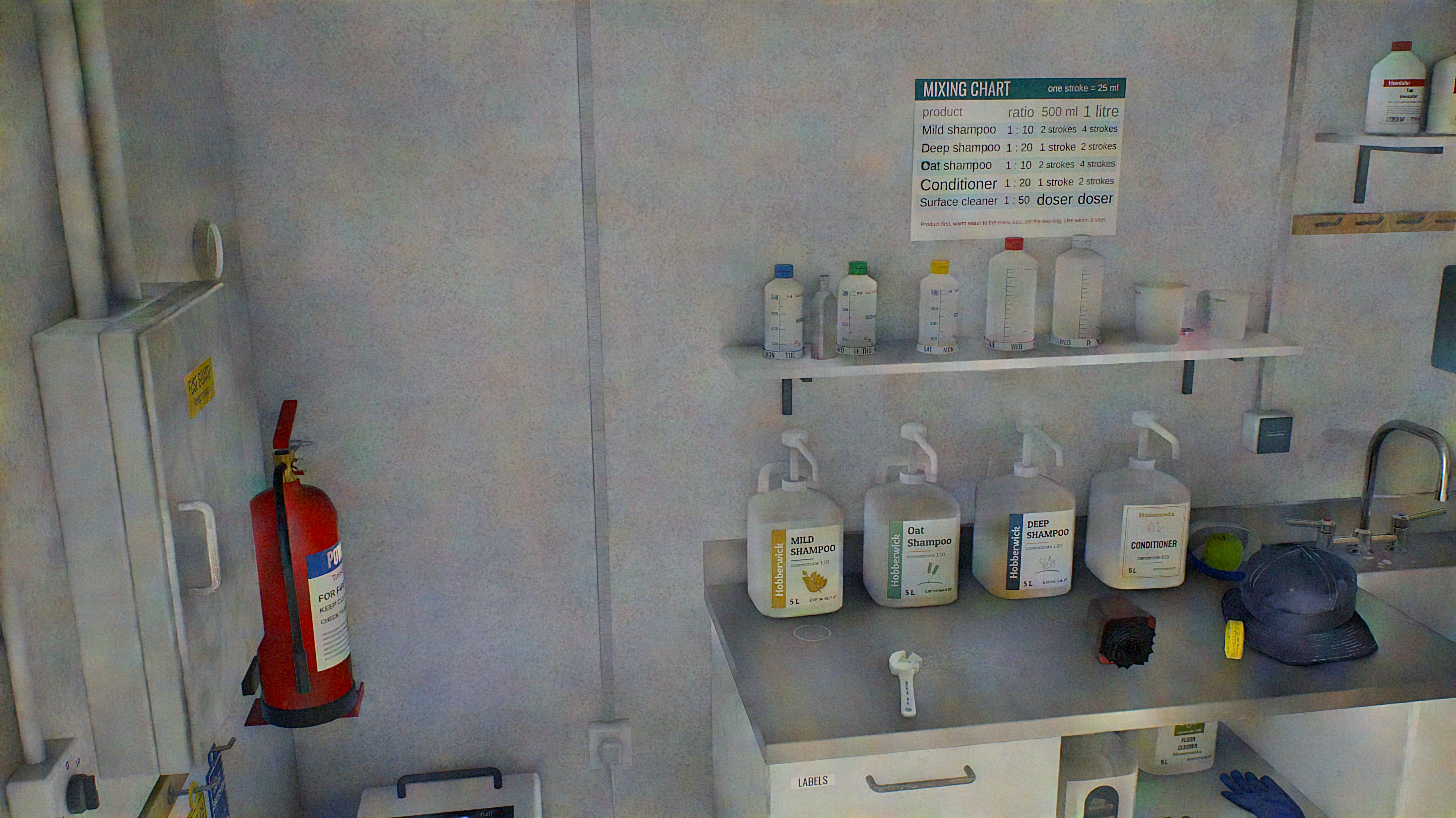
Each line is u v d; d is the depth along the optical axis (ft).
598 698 8.087
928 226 7.652
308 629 6.390
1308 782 7.720
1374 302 8.311
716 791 8.121
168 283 5.077
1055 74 7.552
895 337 7.804
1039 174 7.687
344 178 7.013
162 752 4.408
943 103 7.474
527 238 7.268
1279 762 8.017
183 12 6.062
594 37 7.048
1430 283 8.346
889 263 7.676
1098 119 7.662
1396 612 7.449
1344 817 7.386
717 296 7.546
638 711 8.159
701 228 7.425
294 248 7.063
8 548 3.585
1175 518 7.707
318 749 7.850
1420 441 8.646
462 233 7.198
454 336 7.340
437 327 7.310
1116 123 7.688
